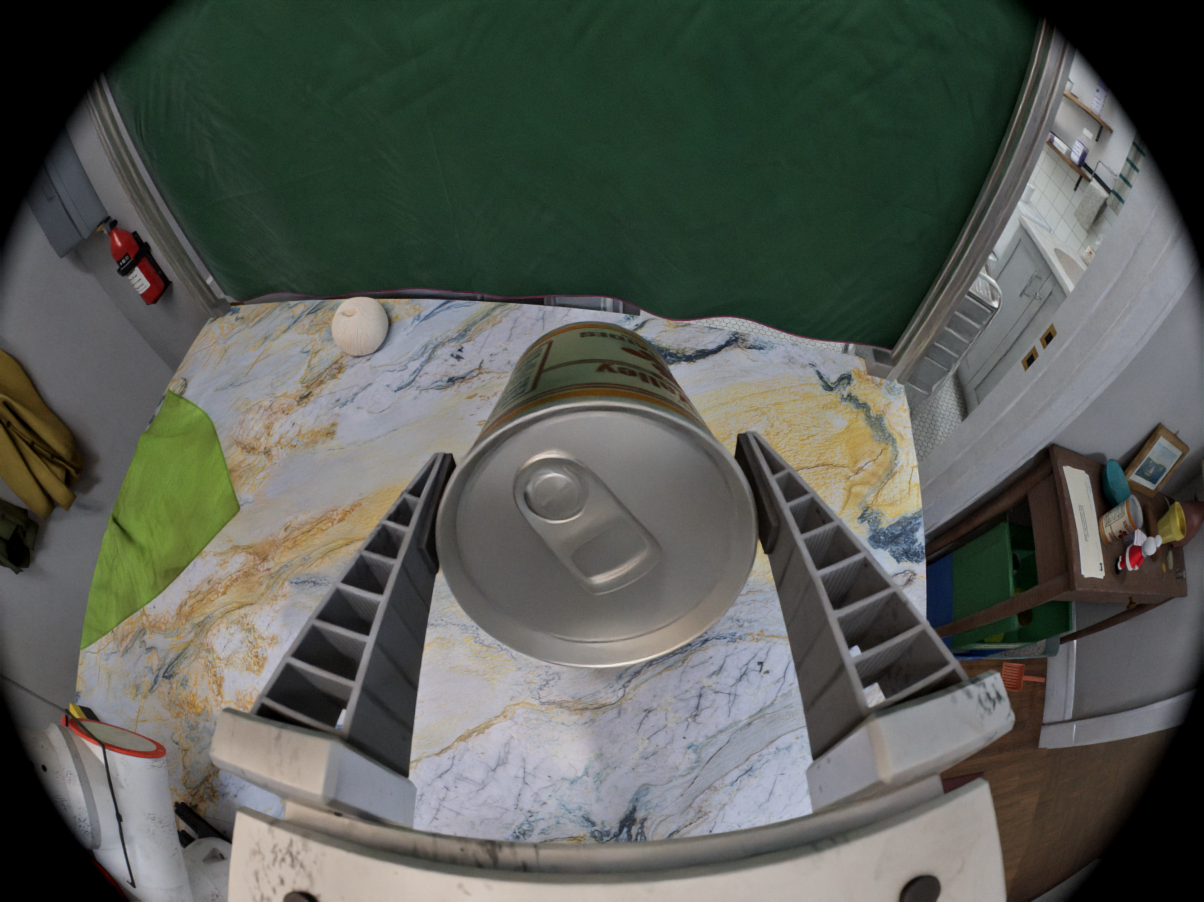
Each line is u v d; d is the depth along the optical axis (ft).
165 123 0.964
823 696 0.230
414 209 1.622
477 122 1.233
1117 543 1.739
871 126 0.963
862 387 1.757
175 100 0.874
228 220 1.645
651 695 1.288
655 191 1.398
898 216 1.232
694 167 1.266
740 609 1.392
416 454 1.668
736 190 1.352
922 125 0.886
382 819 0.191
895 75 0.769
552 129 1.264
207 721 1.177
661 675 1.314
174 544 1.506
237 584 1.440
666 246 1.588
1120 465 2.008
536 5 0.837
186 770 1.057
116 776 0.483
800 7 0.706
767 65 0.918
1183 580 1.423
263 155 1.269
